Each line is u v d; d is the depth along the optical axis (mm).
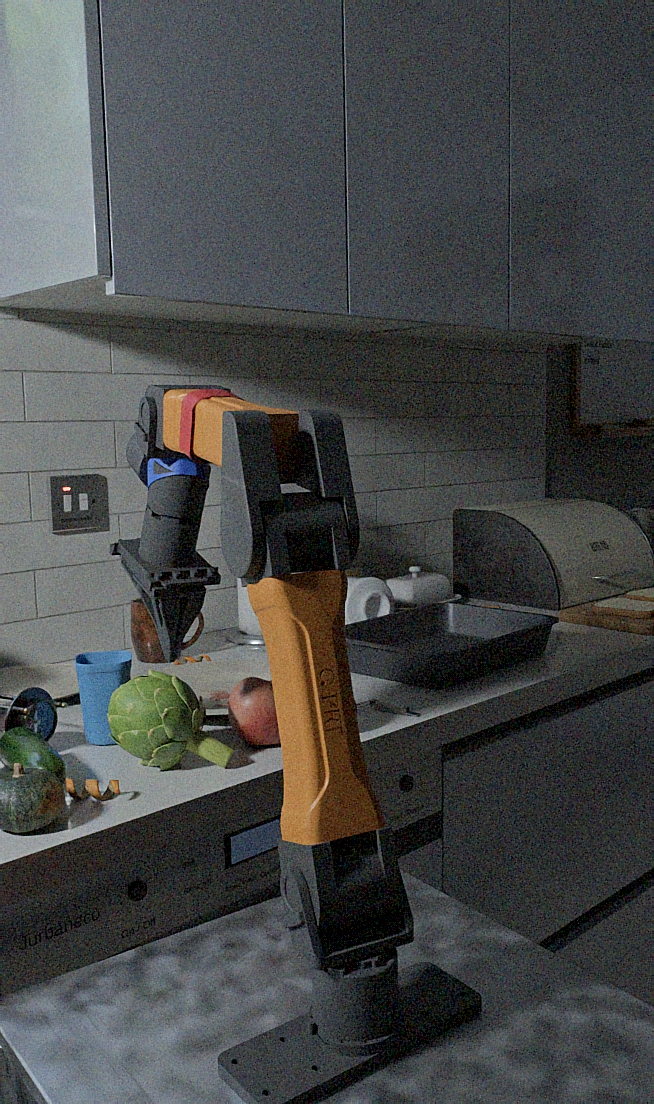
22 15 1188
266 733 1075
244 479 703
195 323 1637
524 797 1384
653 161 1960
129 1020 738
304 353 1811
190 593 978
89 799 953
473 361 2155
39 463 1464
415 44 1460
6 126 1247
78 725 1192
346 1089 657
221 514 747
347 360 1889
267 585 709
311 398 1832
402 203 1469
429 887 940
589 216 1818
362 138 1401
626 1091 649
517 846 1382
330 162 1362
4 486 1430
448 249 1550
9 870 822
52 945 878
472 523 1972
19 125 1223
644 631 1625
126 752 1089
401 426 2011
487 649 1373
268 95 1278
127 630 1595
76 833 873
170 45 1171
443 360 2085
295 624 706
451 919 878
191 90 1196
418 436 2050
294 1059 674
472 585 1989
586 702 1501
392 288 1469
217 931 866
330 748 698
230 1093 655
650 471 2756
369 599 1640
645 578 2061
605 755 1532
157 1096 654
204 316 1574
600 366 2512
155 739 999
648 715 1619
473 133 1569
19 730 1028
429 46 1482
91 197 1120
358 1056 675
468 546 1986
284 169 1307
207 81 1211
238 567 724
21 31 1194
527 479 2334
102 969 809
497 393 2225
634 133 1903
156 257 1181
